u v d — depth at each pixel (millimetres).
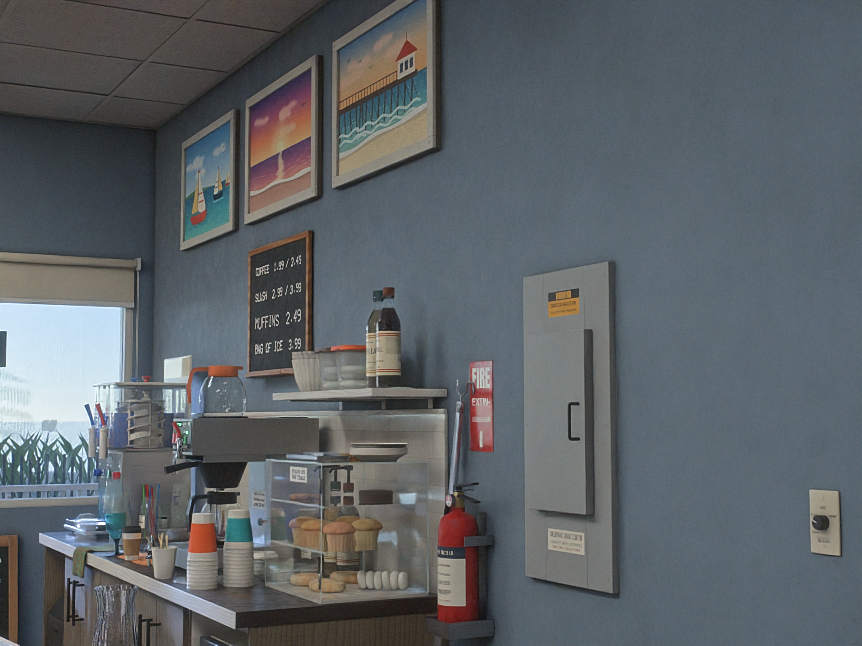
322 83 4376
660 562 2645
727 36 2516
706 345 2539
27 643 5817
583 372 2840
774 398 2363
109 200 6144
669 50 2679
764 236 2402
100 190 6127
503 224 3262
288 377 4566
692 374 2575
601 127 2890
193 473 5486
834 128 2253
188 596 3496
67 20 4569
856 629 2167
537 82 3140
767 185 2400
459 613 3198
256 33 4732
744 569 2418
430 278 3611
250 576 3657
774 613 2343
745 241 2449
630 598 2731
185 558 3942
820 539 2239
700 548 2534
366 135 3993
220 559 3970
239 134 5141
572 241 2978
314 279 4381
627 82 2807
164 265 6056
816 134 2292
